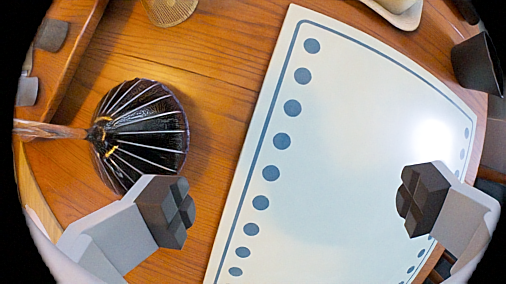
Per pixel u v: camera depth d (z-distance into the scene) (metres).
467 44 0.136
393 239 0.201
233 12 0.178
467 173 0.200
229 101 0.187
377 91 0.182
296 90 0.182
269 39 0.181
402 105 0.184
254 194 0.191
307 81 0.181
